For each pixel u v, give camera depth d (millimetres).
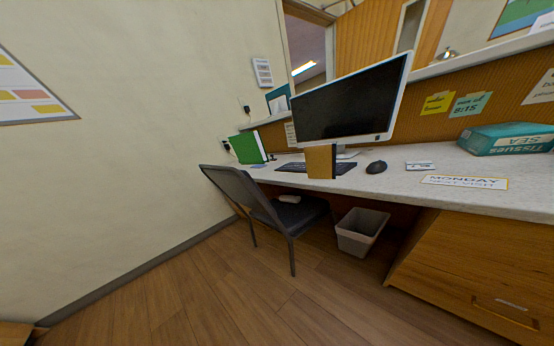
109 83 740
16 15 547
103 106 753
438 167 415
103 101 747
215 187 1322
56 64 631
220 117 1140
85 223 861
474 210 270
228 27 974
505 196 262
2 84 572
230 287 904
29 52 586
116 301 985
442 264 419
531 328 349
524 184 280
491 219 282
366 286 751
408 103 603
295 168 663
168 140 978
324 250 1009
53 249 815
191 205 1237
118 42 714
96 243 925
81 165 774
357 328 613
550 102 427
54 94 651
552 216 218
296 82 6710
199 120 1054
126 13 700
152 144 932
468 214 300
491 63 441
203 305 838
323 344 591
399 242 943
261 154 910
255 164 1017
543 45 371
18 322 826
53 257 826
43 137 673
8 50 559
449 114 556
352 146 858
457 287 441
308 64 4785
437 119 583
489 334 526
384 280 759
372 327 607
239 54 1072
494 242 305
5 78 572
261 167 872
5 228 692
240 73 1122
